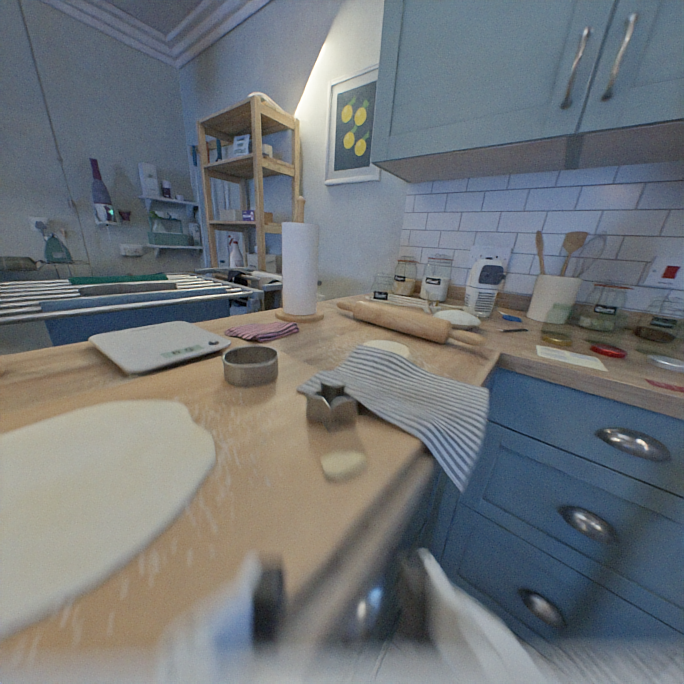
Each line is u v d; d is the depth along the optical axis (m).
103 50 1.799
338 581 0.165
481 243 1.097
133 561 0.154
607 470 0.536
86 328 0.621
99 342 0.438
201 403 0.303
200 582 0.147
